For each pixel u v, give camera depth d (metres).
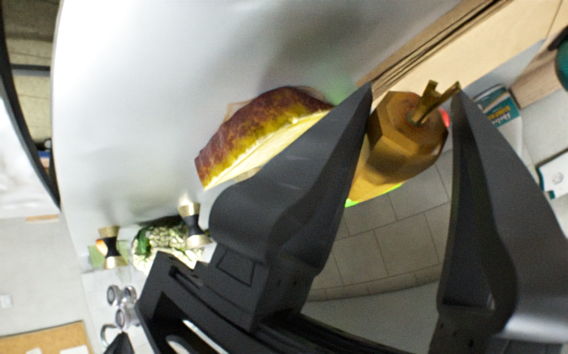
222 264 0.053
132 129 0.127
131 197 0.240
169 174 0.221
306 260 0.081
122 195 0.223
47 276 0.909
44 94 0.675
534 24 0.085
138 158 0.165
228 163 0.172
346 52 0.130
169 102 0.120
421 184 0.493
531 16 0.076
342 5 0.091
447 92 0.053
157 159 0.180
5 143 0.159
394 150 0.069
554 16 0.071
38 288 0.818
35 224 0.960
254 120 0.151
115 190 0.203
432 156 0.065
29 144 0.220
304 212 0.054
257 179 0.060
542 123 0.300
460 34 0.099
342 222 0.625
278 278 0.051
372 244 0.568
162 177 0.221
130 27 0.065
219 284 0.050
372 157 0.081
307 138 0.066
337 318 0.480
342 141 0.064
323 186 0.060
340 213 0.082
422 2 0.094
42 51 0.498
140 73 0.090
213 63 0.106
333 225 0.078
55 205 0.392
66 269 1.051
